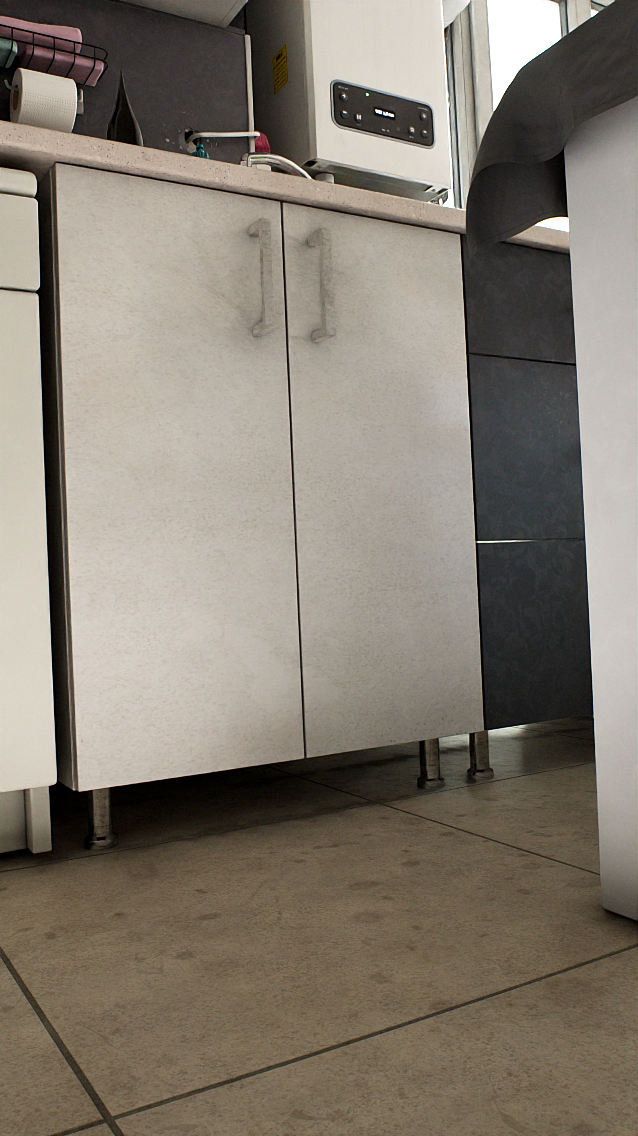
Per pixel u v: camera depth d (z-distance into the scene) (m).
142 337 1.210
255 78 2.242
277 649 1.291
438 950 0.842
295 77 2.073
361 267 1.382
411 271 1.428
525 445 1.528
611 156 0.876
